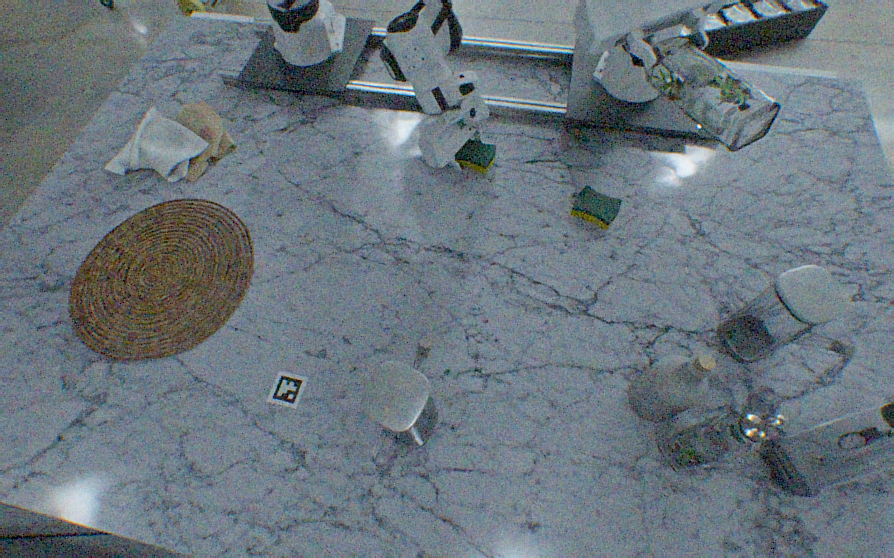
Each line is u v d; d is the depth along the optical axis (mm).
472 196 1015
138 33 2600
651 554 681
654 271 905
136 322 897
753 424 542
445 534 707
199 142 1105
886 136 1980
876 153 1018
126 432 805
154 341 877
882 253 900
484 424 782
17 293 952
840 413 763
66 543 1084
